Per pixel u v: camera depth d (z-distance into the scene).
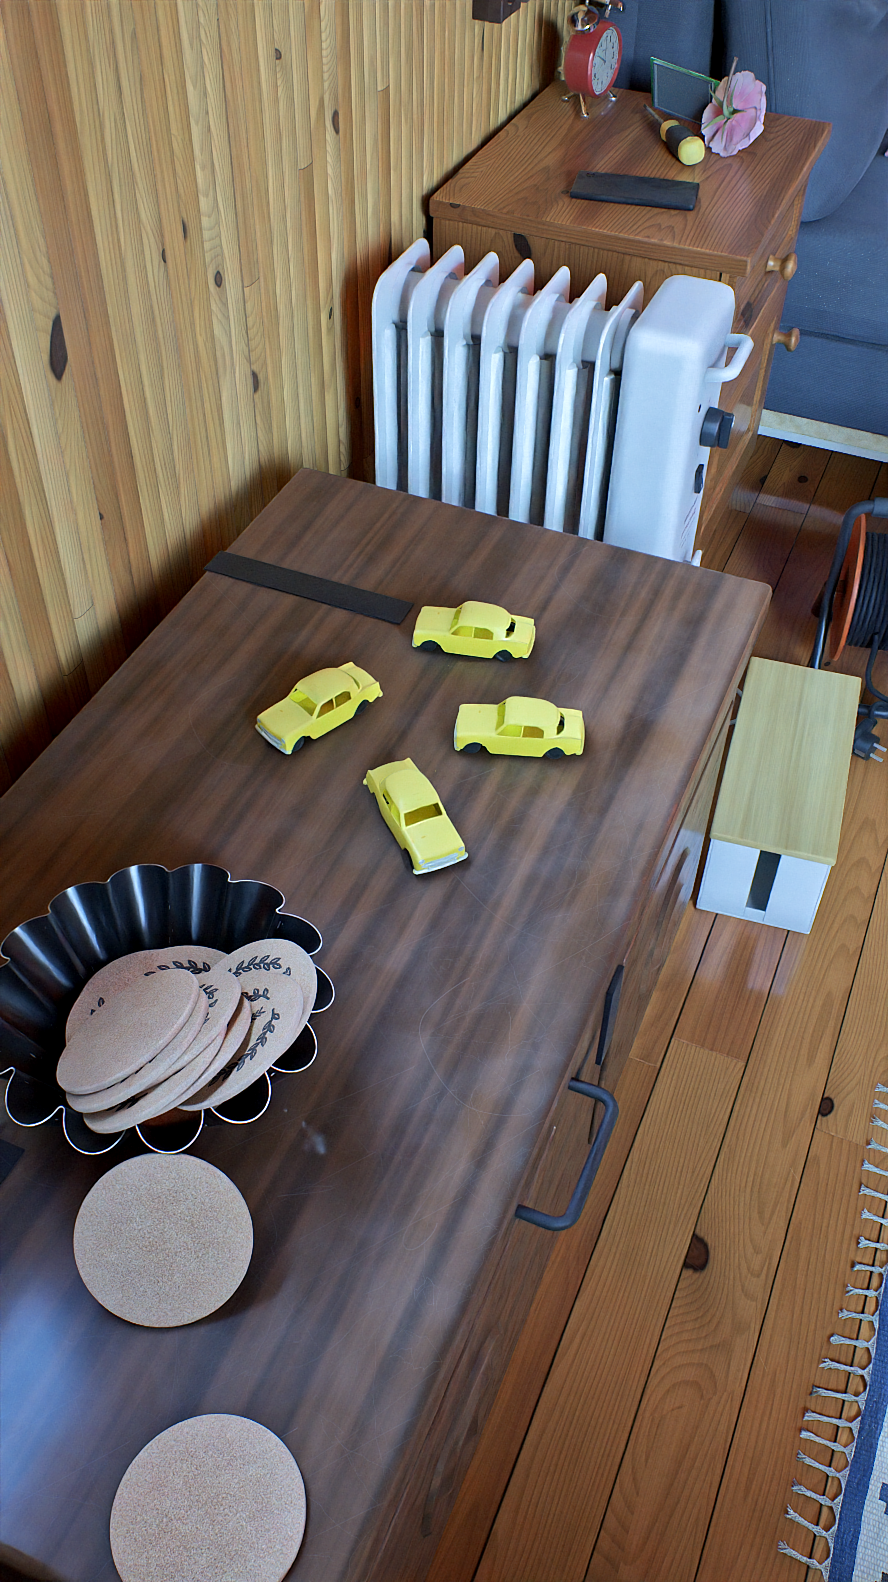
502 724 1.120
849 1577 1.143
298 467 1.602
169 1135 0.864
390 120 1.570
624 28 1.925
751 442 2.154
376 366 1.513
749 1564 1.154
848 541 1.793
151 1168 0.772
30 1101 0.810
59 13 1.011
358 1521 0.711
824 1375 1.264
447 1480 0.935
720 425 1.473
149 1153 0.775
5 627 1.162
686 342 1.356
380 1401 0.754
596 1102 1.237
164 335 1.258
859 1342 1.281
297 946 0.857
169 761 1.100
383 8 1.468
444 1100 0.887
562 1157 1.125
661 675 1.182
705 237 1.608
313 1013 0.834
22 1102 0.803
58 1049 0.885
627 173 1.735
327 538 1.315
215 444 1.405
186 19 1.150
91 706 1.144
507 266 1.710
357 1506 0.717
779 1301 1.313
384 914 0.994
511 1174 0.851
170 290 1.254
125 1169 0.771
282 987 0.821
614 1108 0.904
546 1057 0.911
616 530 1.526
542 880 1.018
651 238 1.604
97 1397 0.753
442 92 1.672
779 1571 1.150
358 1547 0.704
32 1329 0.779
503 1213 0.834
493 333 1.456
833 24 1.883
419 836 1.015
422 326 1.490
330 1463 0.731
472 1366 0.926
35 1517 0.711
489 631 1.203
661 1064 1.506
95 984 0.891
